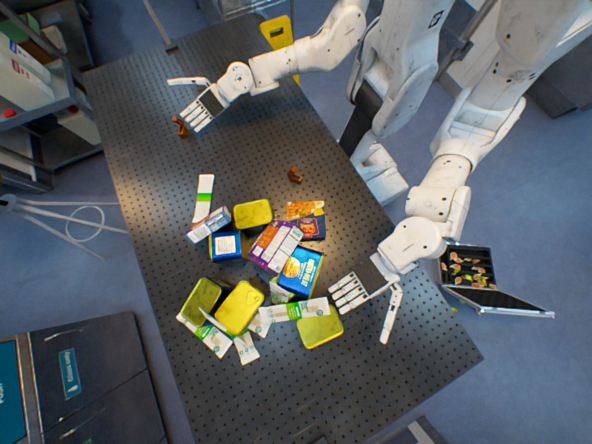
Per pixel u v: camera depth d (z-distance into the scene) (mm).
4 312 1346
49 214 1036
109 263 1430
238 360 563
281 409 531
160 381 1234
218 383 548
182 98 812
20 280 1402
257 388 545
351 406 532
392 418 524
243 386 546
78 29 1796
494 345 1272
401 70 473
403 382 545
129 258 1438
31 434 668
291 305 499
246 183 708
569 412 1172
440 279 1330
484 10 1338
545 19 246
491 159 1630
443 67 1717
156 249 648
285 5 2151
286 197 693
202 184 701
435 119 1739
